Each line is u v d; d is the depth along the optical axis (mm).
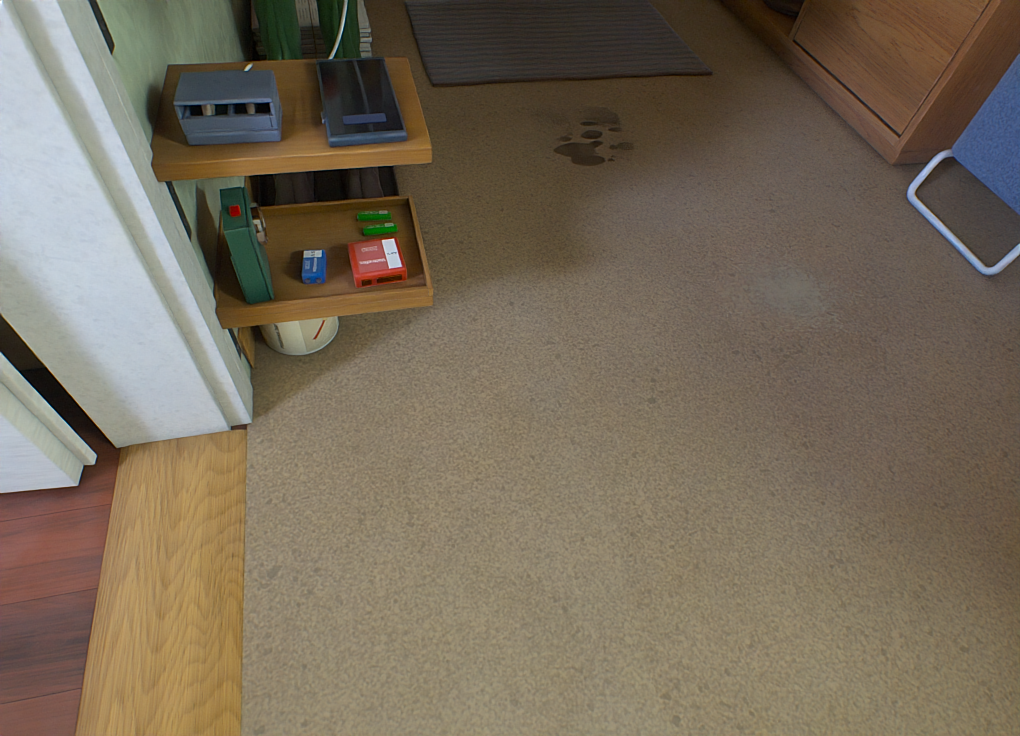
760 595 681
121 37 484
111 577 635
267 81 522
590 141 1232
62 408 758
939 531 748
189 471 716
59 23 378
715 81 1440
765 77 1475
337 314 699
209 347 641
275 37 1026
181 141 529
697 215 1107
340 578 657
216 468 721
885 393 880
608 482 755
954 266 1077
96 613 615
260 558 663
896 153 1256
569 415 813
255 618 625
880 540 735
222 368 672
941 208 1188
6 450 612
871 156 1287
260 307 663
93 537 662
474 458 761
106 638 599
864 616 676
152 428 716
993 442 841
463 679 605
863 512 757
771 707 611
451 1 1585
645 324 927
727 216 1113
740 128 1314
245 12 1216
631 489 752
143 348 608
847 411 854
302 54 1108
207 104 514
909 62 1166
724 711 605
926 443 830
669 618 658
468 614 644
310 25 1162
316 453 748
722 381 870
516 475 751
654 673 622
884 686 631
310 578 654
